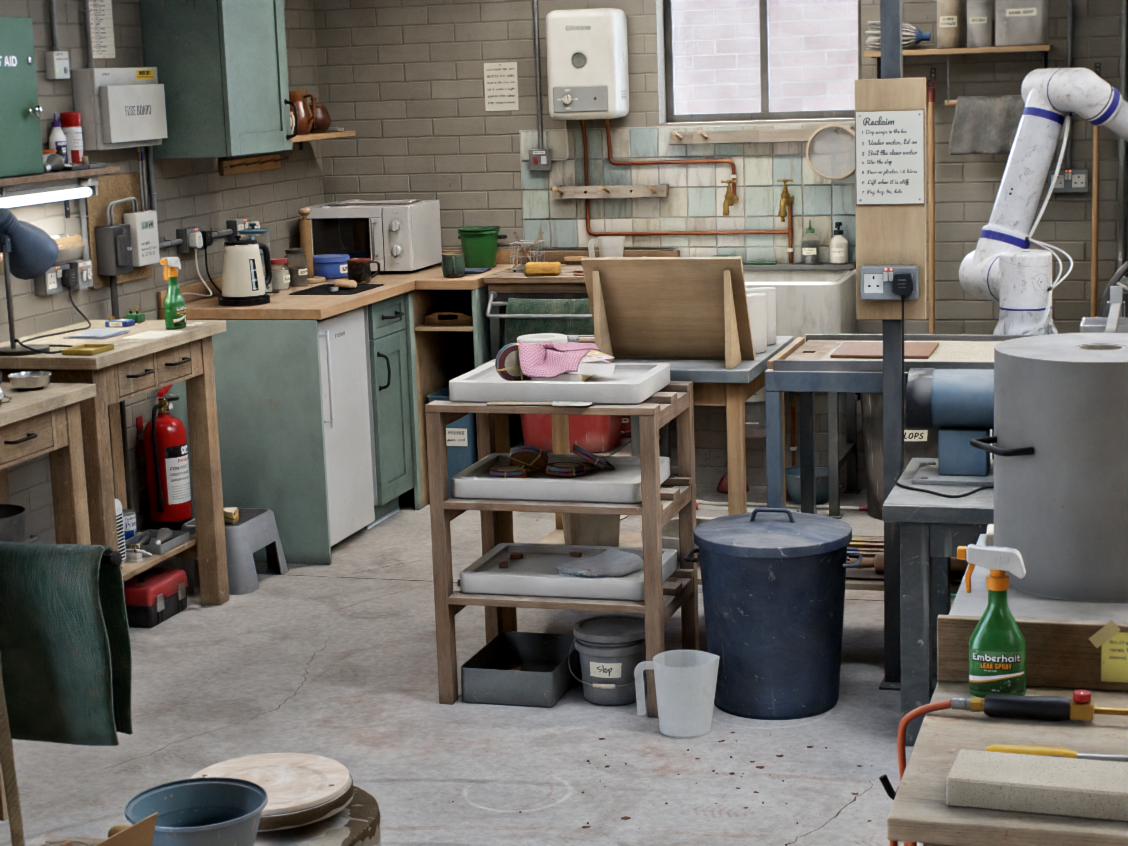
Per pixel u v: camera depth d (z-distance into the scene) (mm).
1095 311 7412
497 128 8031
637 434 7539
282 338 6831
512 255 7715
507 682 5308
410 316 7629
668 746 4959
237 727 5223
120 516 6015
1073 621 2941
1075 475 3159
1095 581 3177
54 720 2995
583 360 5220
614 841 4361
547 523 7453
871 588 5435
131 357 5792
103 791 4784
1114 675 2926
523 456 5349
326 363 6947
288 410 6874
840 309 7254
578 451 5336
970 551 2893
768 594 5044
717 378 5428
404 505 7855
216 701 5449
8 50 5759
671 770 4789
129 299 6759
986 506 4701
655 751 4926
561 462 5398
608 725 5134
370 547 7173
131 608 6203
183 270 7127
